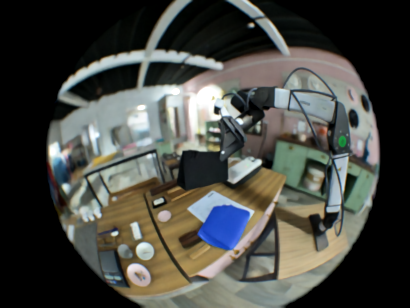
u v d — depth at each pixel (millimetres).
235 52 1647
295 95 174
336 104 94
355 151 548
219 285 409
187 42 1147
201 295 282
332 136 132
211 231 290
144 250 198
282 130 1909
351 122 523
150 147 1498
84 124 1734
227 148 301
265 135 2146
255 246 527
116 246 157
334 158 133
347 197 533
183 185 243
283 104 214
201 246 240
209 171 279
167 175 2361
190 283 123
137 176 2299
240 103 310
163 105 3348
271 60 1394
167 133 3721
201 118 3953
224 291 331
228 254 313
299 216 301
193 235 278
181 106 4745
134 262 137
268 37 834
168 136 3708
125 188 1656
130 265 111
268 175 610
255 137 2504
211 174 284
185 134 4902
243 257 703
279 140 1532
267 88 225
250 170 599
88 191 1318
